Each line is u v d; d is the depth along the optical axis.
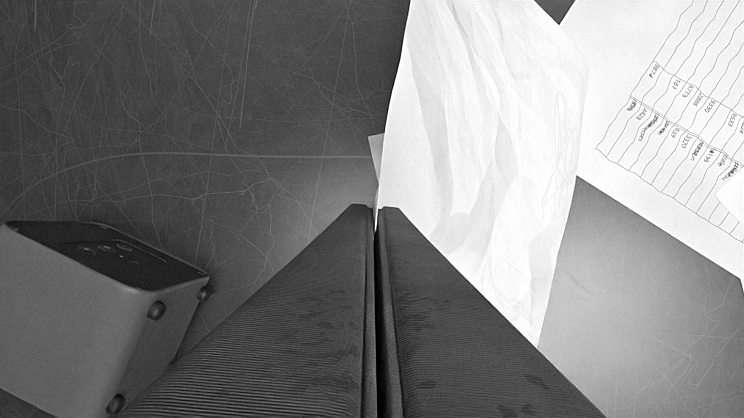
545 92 0.238
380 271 0.070
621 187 0.290
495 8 0.219
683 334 0.287
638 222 0.289
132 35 0.312
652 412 0.288
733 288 0.285
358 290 0.060
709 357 0.286
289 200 0.304
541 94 0.234
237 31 0.308
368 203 0.301
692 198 0.286
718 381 0.285
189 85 0.310
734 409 0.285
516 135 0.208
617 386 0.290
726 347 0.285
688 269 0.287
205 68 0.309
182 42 0.310
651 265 0.289
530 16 0.249
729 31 0.285
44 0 0.317
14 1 0.319
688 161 0.287
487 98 0.183
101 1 0.314
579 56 0.269
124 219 0.312
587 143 0.291
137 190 0.312
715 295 0.286
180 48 0.310
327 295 0.057
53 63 0.316
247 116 0.307
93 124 0.314
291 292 0.057
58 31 0.316
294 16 0.305
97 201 0.313
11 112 0.318
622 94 0.290
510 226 0.205
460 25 0.170
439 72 0.136
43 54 0.317
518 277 0.218
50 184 0.316
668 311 0.288
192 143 0.309
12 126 0.318
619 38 0.290
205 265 0.308
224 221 0.307
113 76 0.313
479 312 0.057
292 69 0.305
